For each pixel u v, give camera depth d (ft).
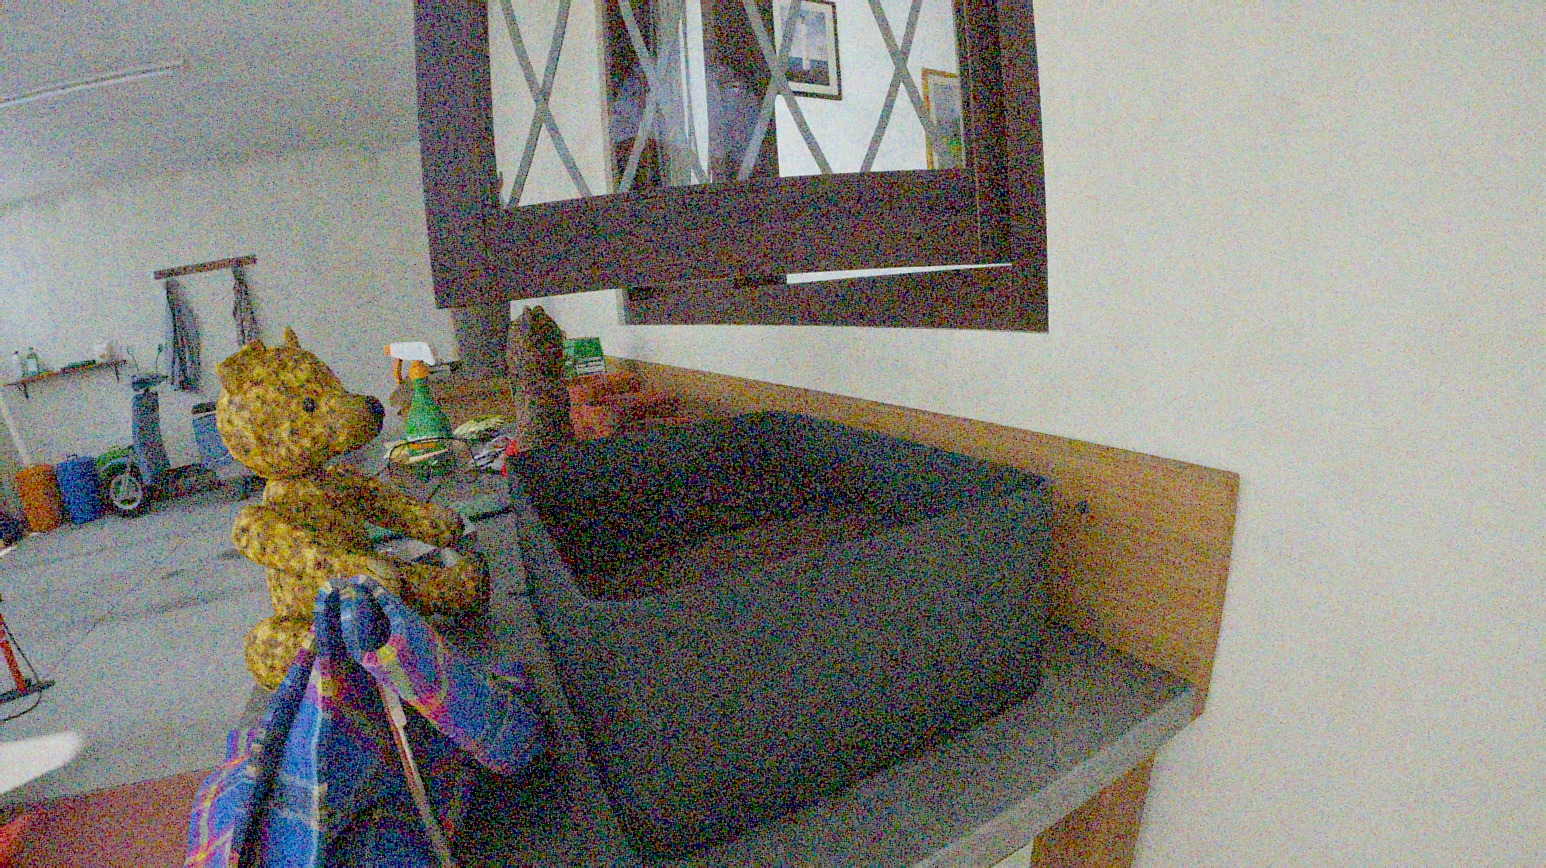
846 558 0.943
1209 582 1.152
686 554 1.429
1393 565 0.887
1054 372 1.494
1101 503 1.360
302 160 15.229
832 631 0.955
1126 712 1.148
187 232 14.057
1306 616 1.037
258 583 8.866
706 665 0.864
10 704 5.087
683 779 0.879
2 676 5.636
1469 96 0.652
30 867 3.075
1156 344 1.244
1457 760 0.791
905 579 1.005
